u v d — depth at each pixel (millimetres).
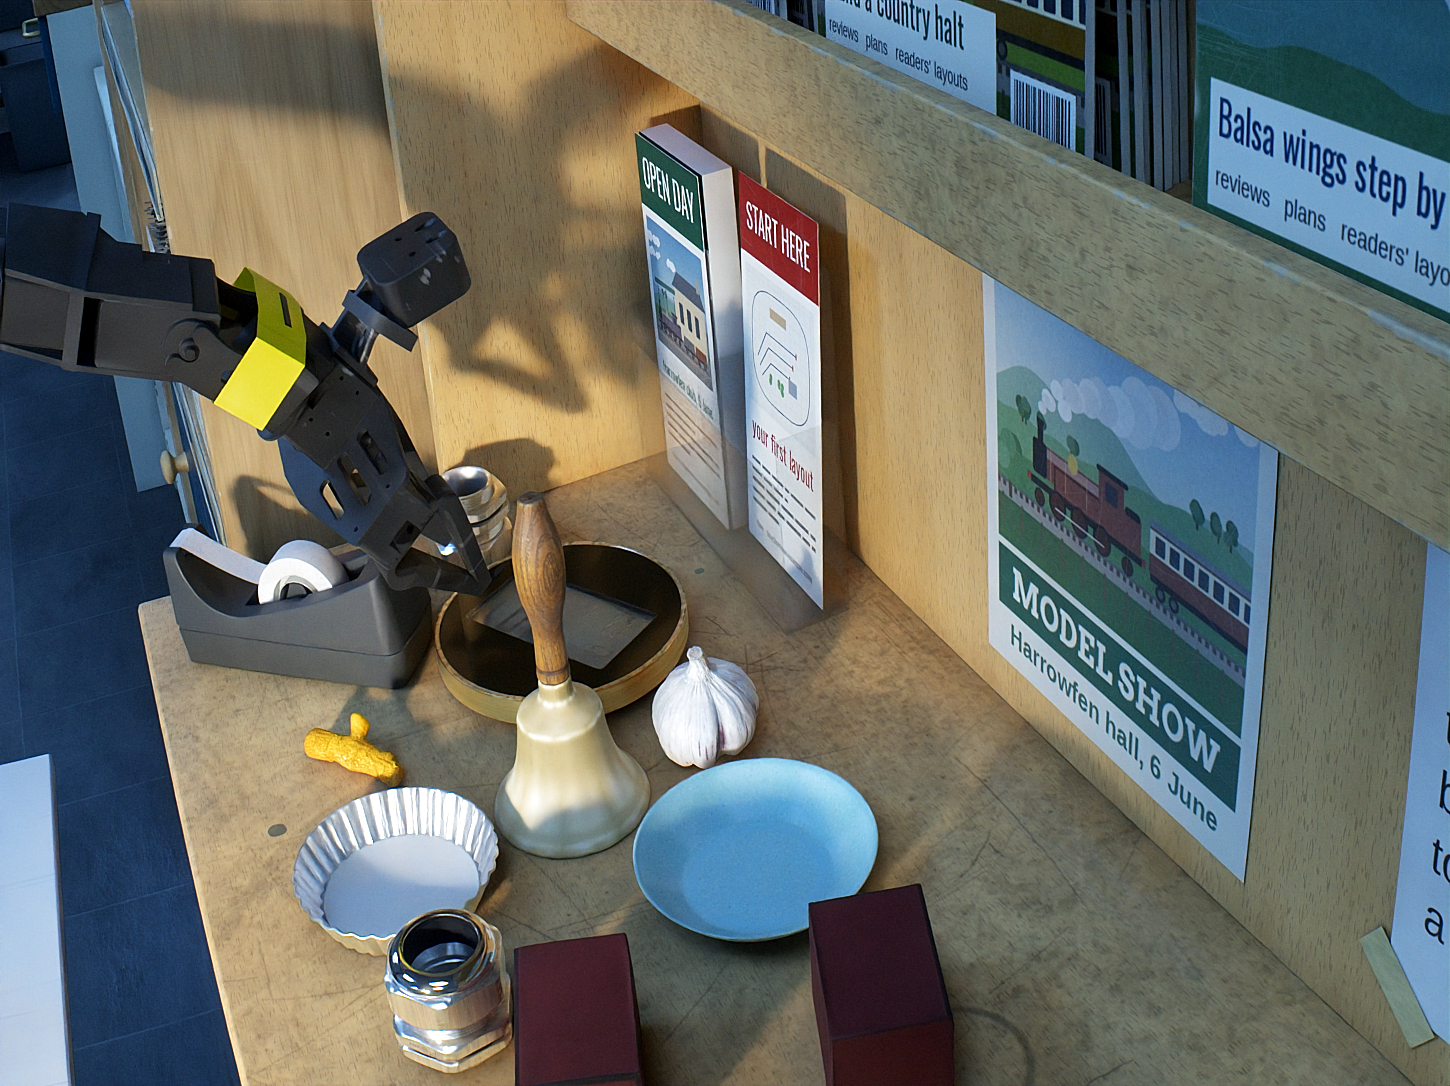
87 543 2703
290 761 849
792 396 923
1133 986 616
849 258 911
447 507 799
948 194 624
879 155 673
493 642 895
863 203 884
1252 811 618
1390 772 534
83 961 1758
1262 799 611
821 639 893
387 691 901
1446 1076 511
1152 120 597
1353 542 544
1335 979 572
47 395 3283
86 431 3110
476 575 837
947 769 772
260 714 892
